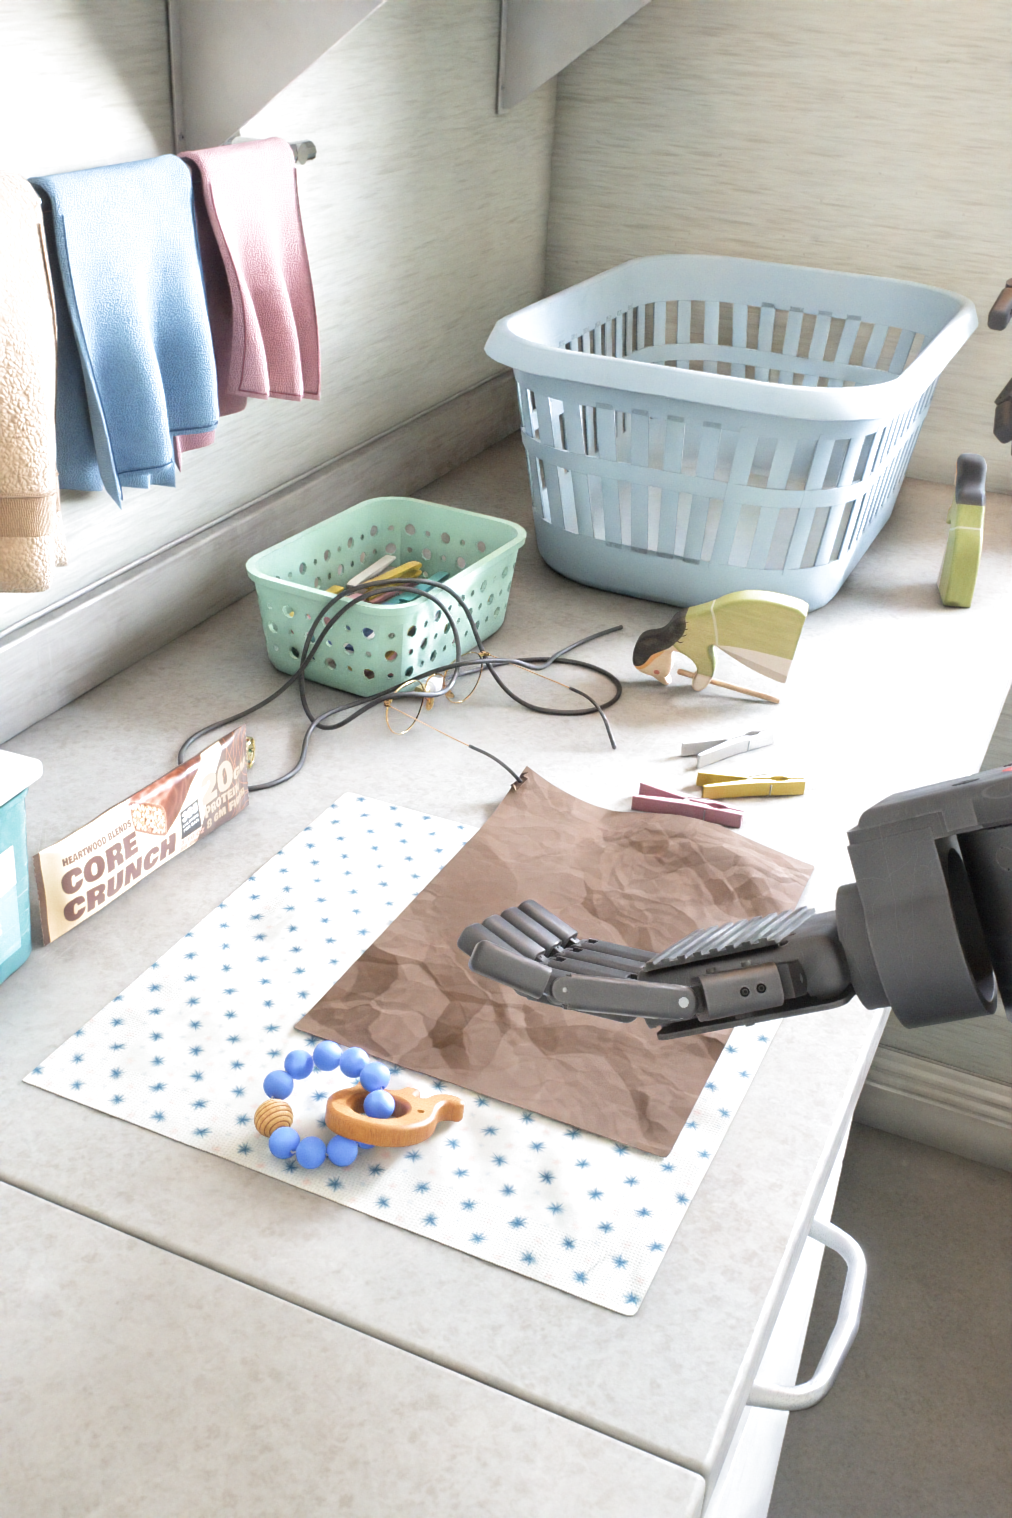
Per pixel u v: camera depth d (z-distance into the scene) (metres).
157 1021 0.798
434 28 1.389
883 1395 1.697
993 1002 0.598
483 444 1.682
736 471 1.217
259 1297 0.644
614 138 1.665
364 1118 0.704
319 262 1.305
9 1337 0.620
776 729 1.132
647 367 1.190
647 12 1.595
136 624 1.160
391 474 1.493
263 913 0.889
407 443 1.509
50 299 0.877
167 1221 0.679
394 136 1.370
